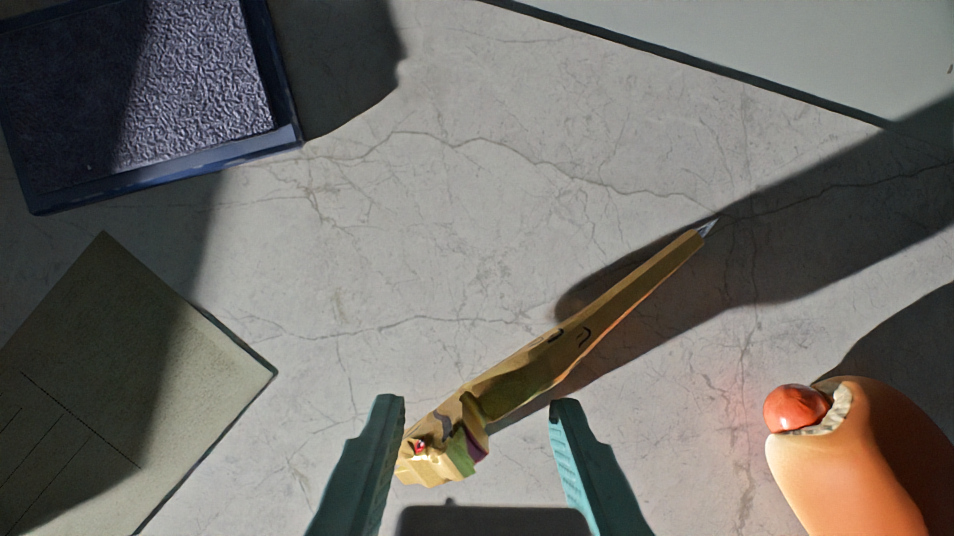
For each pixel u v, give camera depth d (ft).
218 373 0.684
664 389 0.733
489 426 0.721
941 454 0.573
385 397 0.620
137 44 0.601
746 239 0.718
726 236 0.716
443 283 0.695
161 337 0.674
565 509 0.270
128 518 0.694
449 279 0.695
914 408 0.594
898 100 0.718
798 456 0.613
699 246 0.686
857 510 0.562
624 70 0.683
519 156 0.685
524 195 0.691
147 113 0.610
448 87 0.669
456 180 0.683
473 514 0.263
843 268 0.733
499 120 0.678
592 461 0.499
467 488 0.728
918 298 0.747
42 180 0.610
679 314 0.723
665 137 0.696
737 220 0.715
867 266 0.735
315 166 0.668
